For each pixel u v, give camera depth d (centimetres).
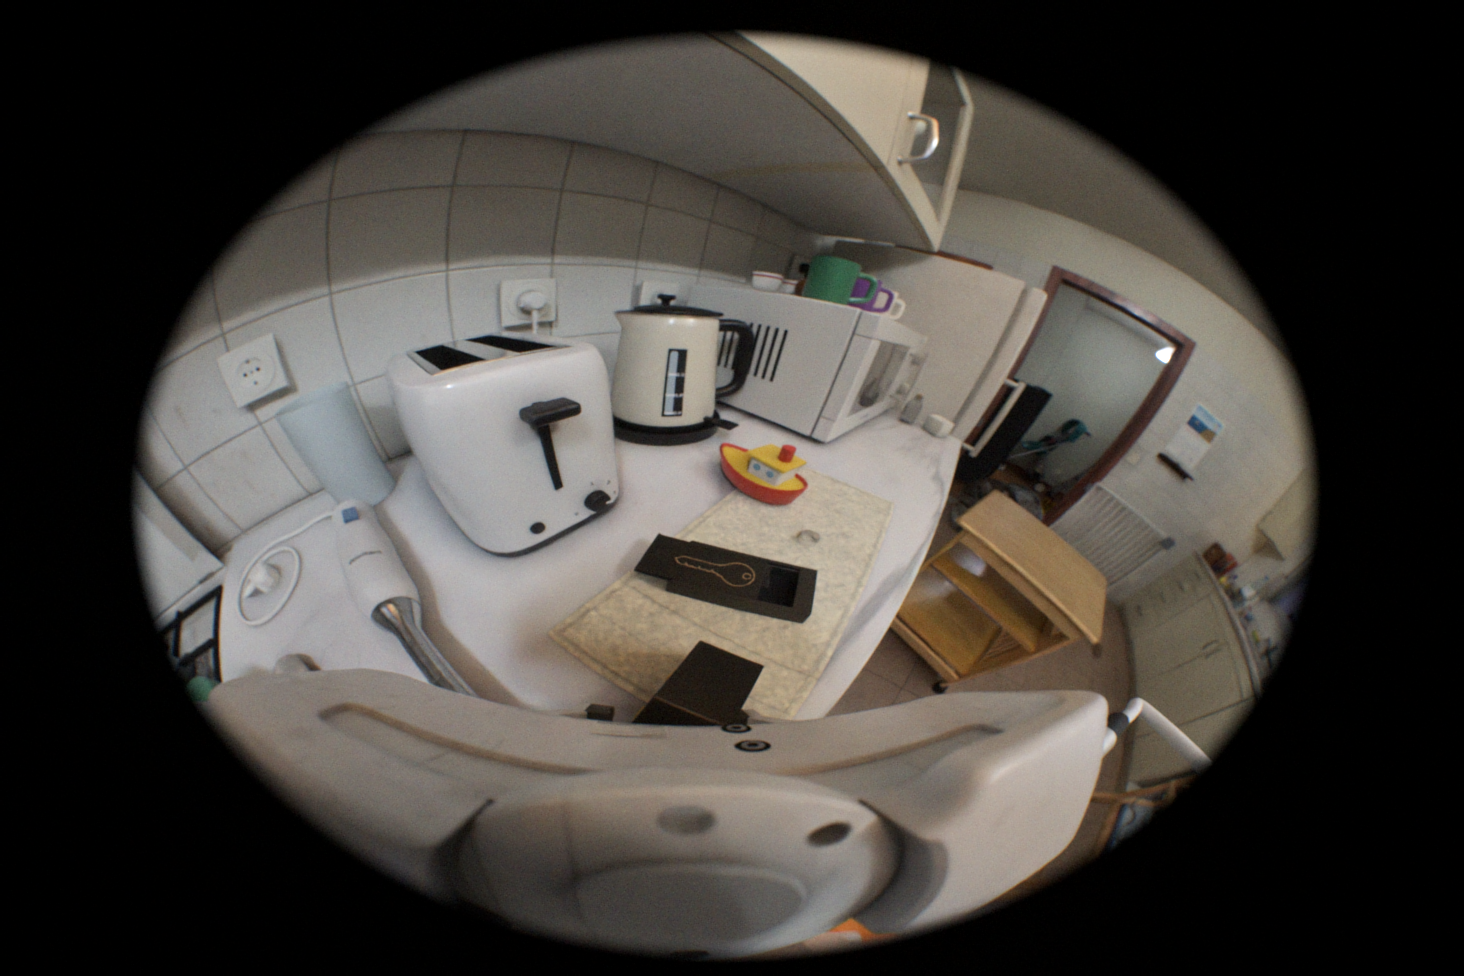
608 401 22.8
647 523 30.6
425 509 26.2
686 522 31.5
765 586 24.1
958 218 86.2
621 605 22.5
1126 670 76.6
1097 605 47.7
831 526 33.9
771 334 43.2
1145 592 102.2
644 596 23.5
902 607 102.0
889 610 25.4
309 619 11.7
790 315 39.3
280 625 9.3
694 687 9.7
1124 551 116.9
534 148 11.3
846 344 37.5
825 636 22.5
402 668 13.0
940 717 5.6
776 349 44.3
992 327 50.9
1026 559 60.7
